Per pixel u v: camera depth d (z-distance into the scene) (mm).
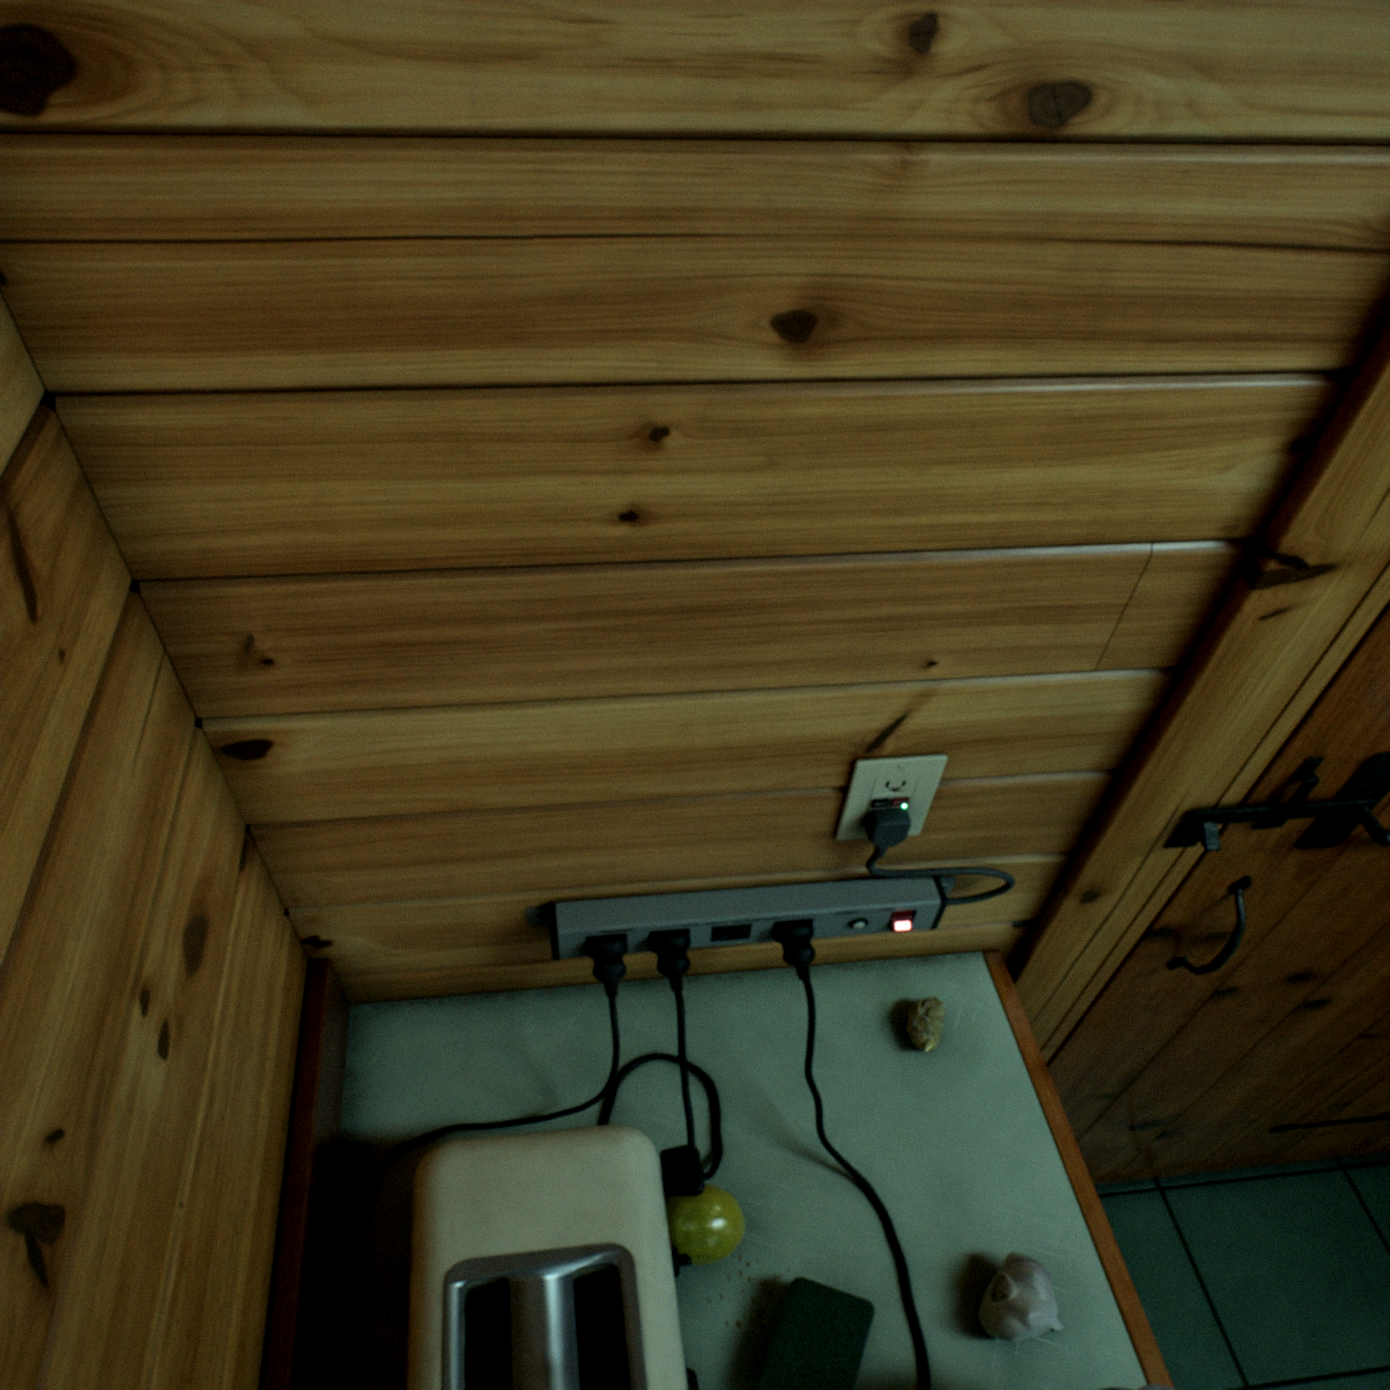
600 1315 779
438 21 439
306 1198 843
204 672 702
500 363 559
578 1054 1041
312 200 487
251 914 825
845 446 626
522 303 536
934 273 550
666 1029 1064
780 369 582
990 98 488
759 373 582
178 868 675
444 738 780
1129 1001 1251
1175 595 757
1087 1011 1264
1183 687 820
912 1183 969
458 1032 1051
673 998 1088
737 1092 1022
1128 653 800
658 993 1091
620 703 776
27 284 500
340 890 914
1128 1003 1255
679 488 634
